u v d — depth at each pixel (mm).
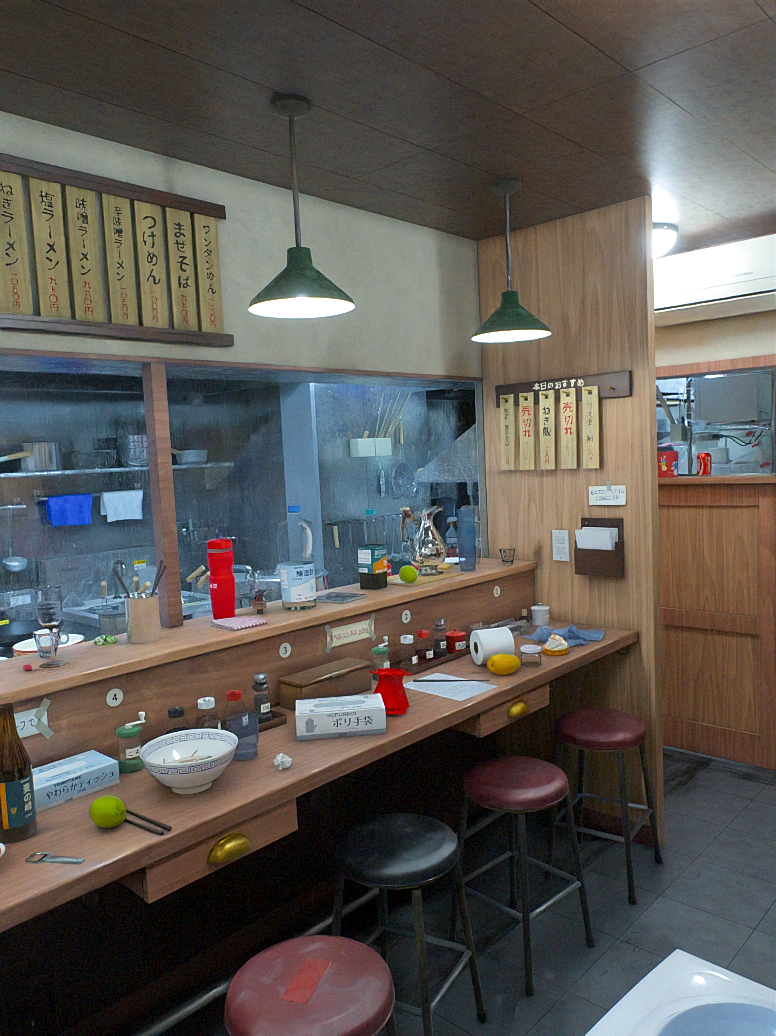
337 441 4769
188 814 1550
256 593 2328
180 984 2253
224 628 2160
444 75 1775
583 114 2022
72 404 4236
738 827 3053
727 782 3455
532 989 2170
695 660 3739
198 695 2016
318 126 2017
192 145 2100
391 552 5146
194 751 1760
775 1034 743
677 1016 744
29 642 2469
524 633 2911
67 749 1767
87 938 2049
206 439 4861
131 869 1411
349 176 2390
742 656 3588
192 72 1707
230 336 2303
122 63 1654
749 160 2418
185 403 4746
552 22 1575
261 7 1474
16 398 4021
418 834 1985
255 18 1509
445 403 6566
